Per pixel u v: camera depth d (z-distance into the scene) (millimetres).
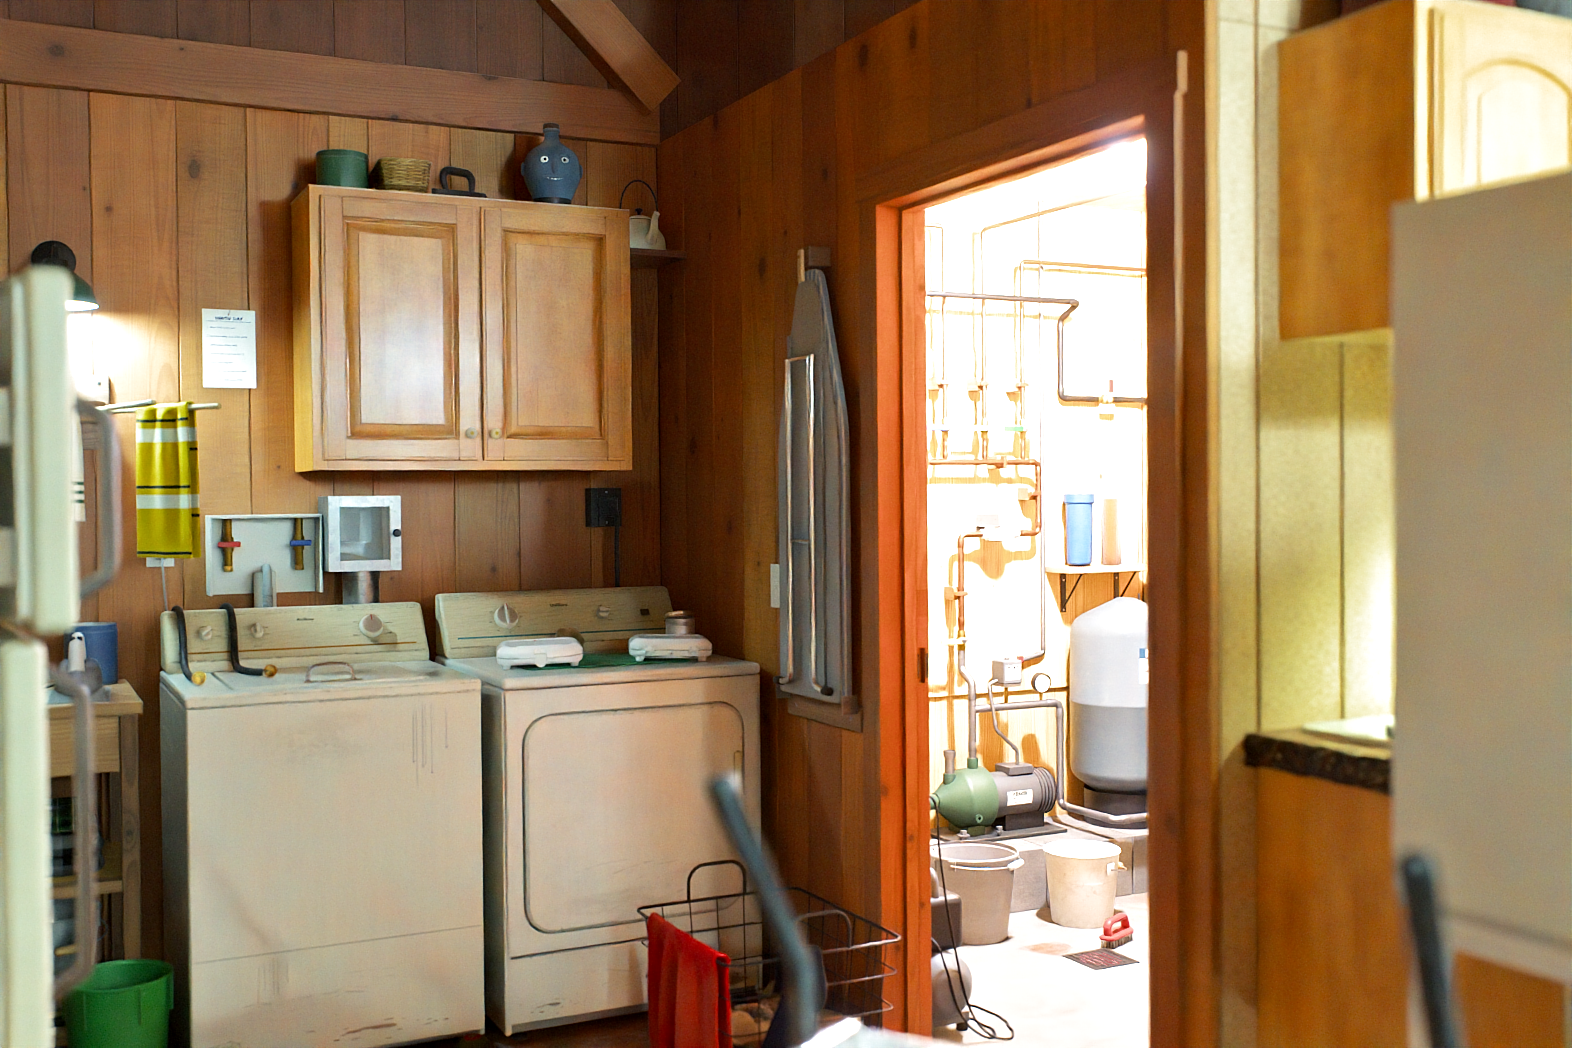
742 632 4418
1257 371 2768
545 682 3905
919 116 3533
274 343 4416
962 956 4604
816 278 3878
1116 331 5750
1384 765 2480
